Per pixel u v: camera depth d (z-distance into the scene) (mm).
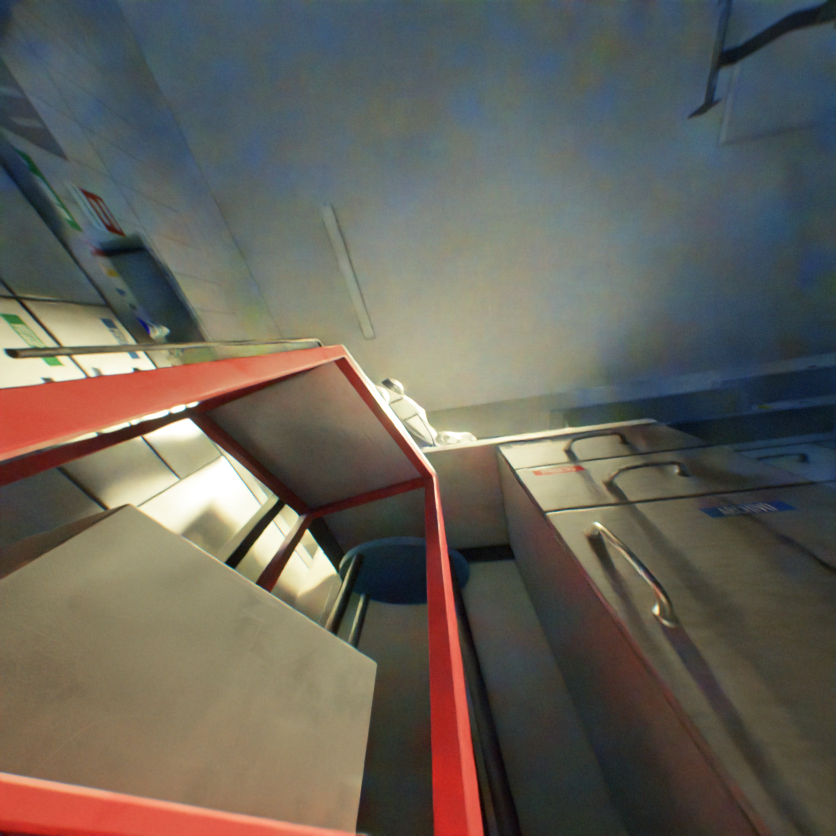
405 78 1705
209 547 666
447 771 206
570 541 385
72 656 111
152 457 586
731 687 220
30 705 99
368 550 579
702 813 215
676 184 1944
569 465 572
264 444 611
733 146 1844
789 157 1869
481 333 2467
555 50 1643
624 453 582
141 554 147
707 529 367
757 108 1726
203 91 1740
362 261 2196
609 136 1826
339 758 183
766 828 162
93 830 76
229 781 133
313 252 2169
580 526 408
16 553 136
